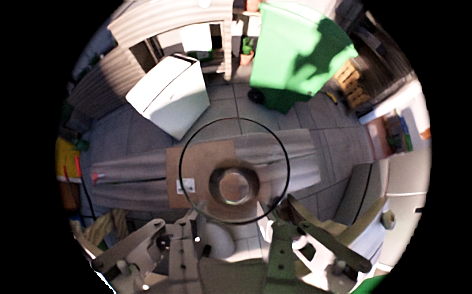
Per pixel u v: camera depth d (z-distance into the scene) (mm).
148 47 613
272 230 62
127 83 624
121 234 289
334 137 994
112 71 412
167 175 352
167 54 829
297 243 58
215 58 872
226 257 612
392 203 294
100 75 345
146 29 271
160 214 674
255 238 711
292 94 721
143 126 820
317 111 1044
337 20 462
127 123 809
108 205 272
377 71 578
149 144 791
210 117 897
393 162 424
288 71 542
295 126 960
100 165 307
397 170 356
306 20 228
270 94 791
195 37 568
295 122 970
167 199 336
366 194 587
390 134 1208
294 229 65
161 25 299
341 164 930
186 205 337
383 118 1429
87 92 342
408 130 737
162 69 441
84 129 623
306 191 832
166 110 521
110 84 502
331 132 1003
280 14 251
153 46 606
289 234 55
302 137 444
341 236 117
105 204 268
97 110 623
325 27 222
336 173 900
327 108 1082
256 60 560
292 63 480
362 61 735
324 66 395
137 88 401
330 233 143
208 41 642
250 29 783
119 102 762
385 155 1123
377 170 584
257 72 647
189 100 650
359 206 605
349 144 1008
